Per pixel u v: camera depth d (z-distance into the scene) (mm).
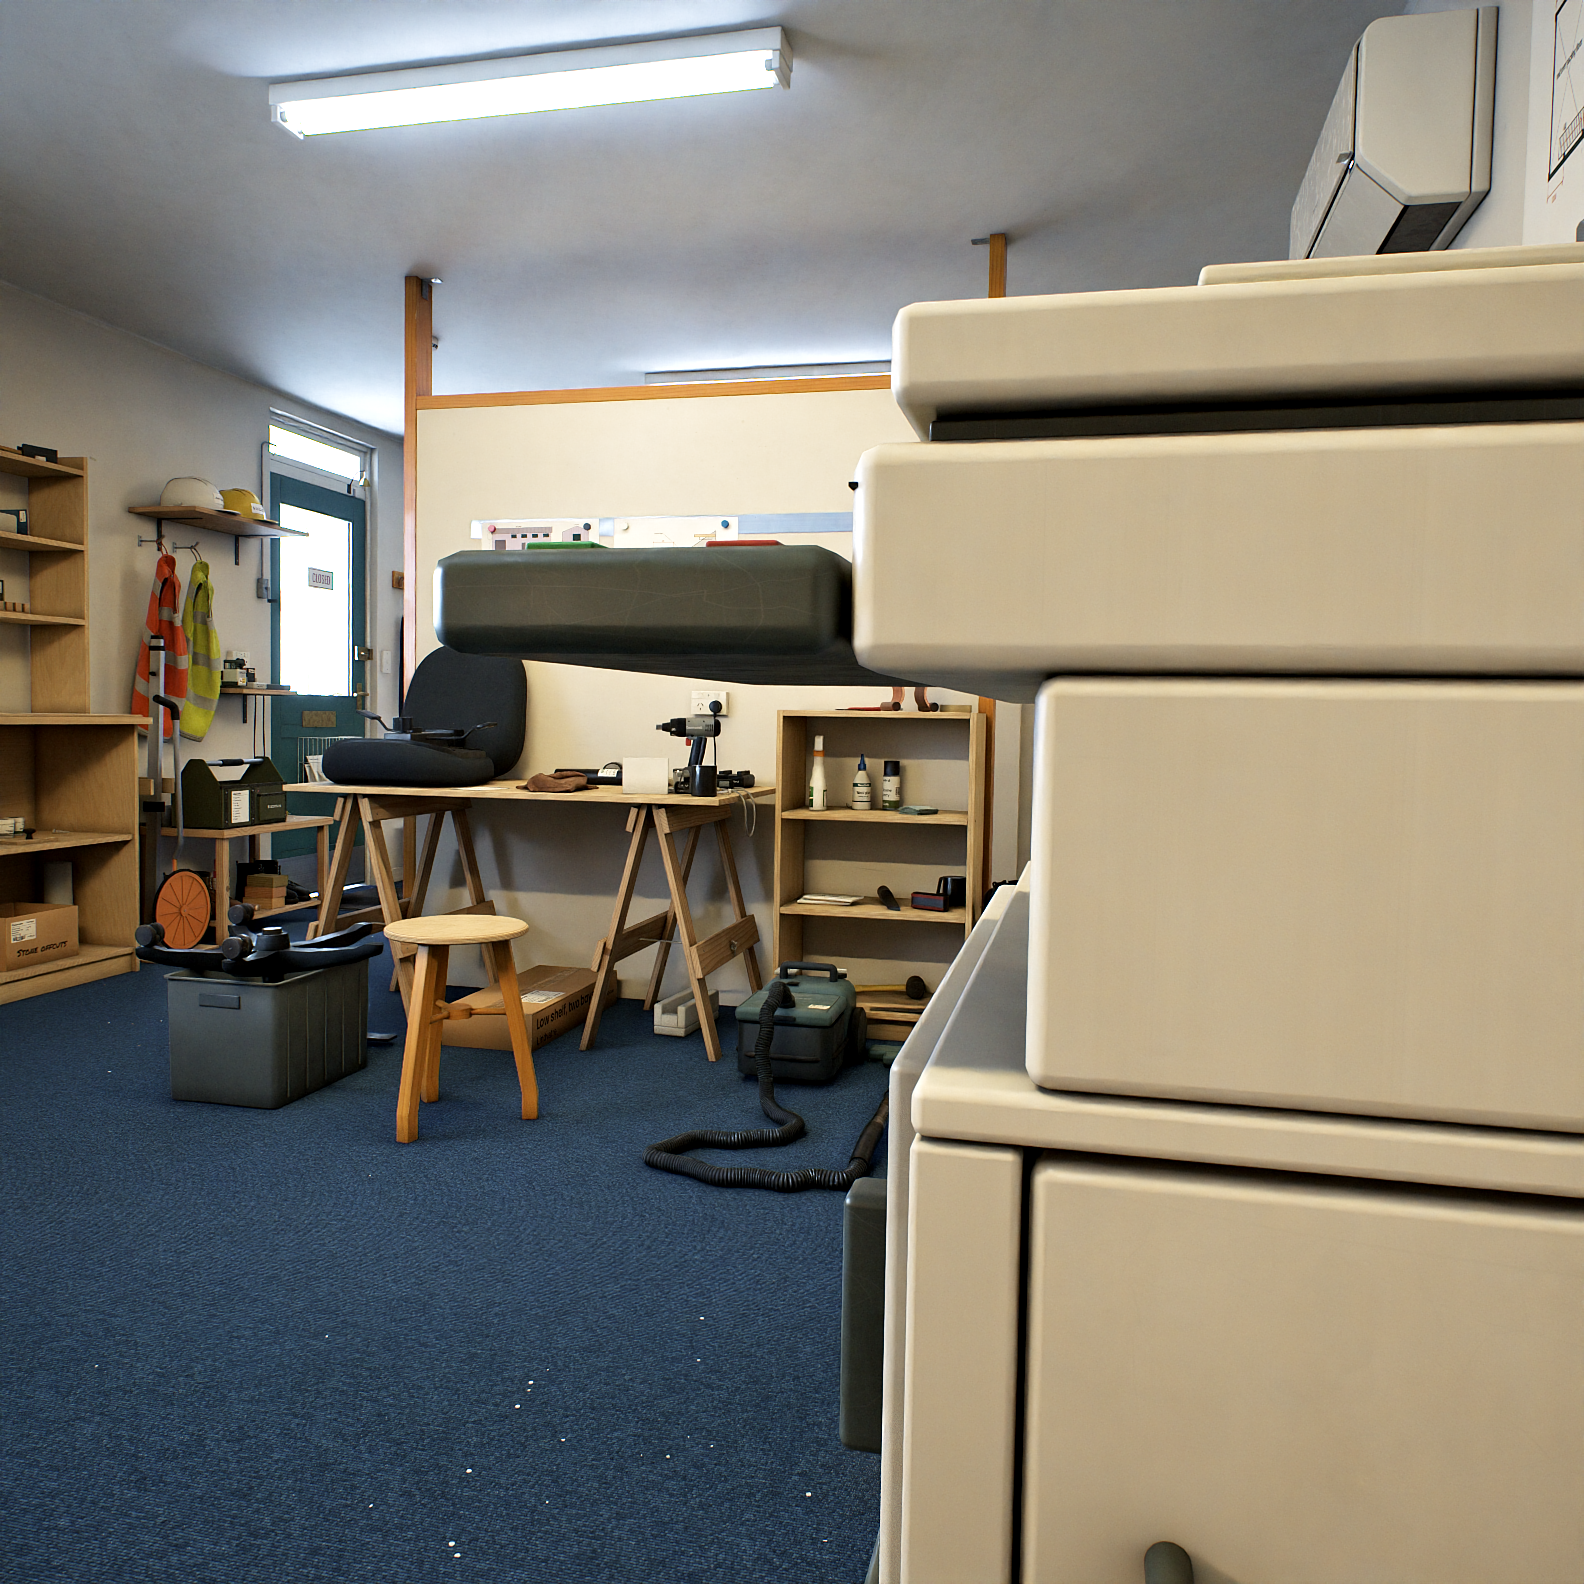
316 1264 2153
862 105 3039
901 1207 434
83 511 4474
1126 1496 332
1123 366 320
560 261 4122
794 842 3905
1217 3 2584
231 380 5580
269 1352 1856
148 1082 3180
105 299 4587
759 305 4529
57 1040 3563
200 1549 1419
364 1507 1499
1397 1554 317
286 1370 1807
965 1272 340
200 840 5470
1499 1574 312
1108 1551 334
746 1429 1677
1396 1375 315
